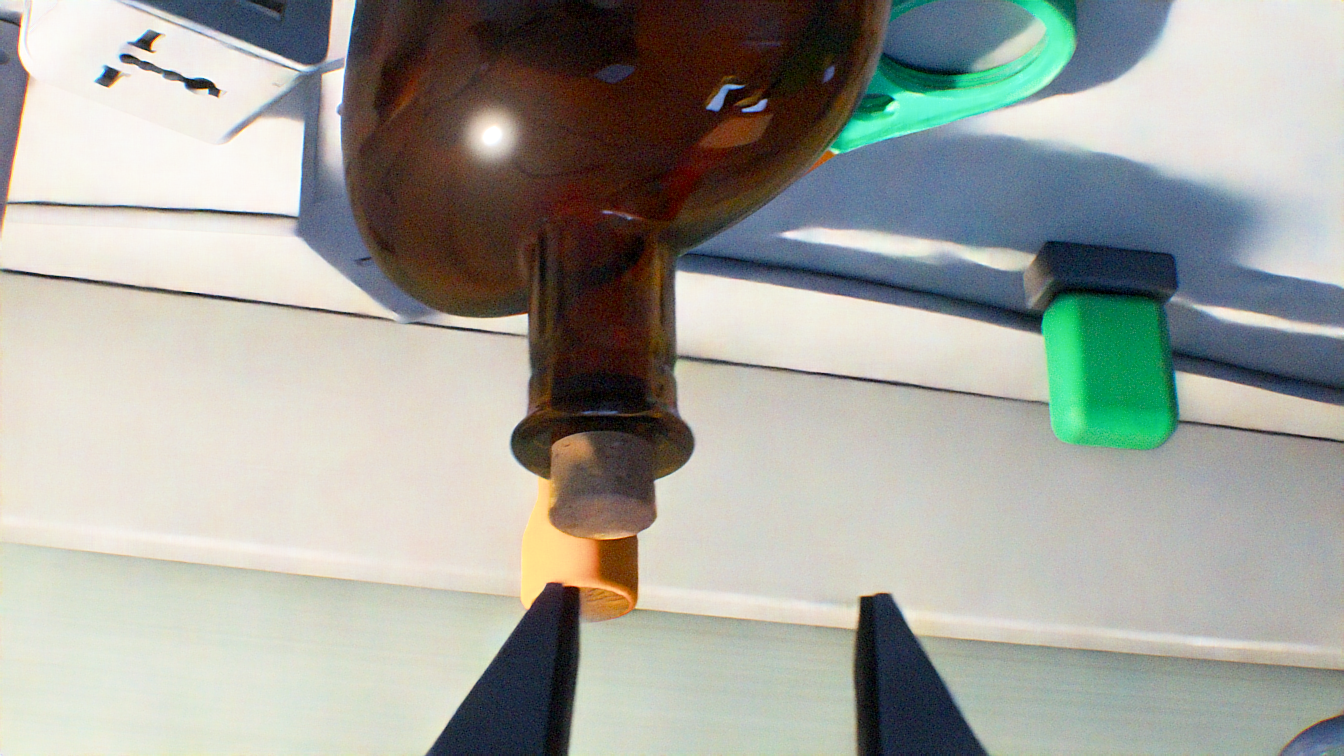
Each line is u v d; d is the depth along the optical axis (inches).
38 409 29.19
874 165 27.92
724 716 31.01
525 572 26.67
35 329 29.65
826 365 32.69
